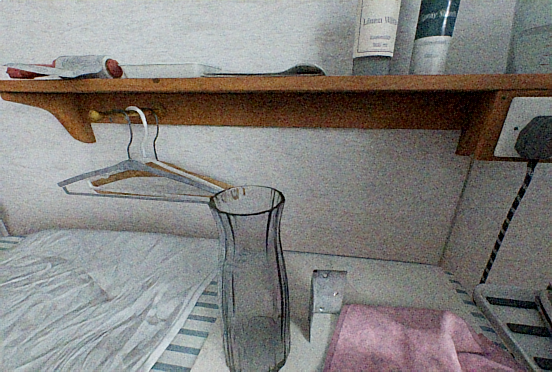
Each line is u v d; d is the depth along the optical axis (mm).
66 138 669
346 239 655
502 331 317
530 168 340
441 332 263
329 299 319
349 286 379
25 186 764
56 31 558
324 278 304
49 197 767
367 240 646
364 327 299
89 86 420
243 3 478
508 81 324
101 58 451
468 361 260
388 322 291
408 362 263
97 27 540
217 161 624
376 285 381
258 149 593
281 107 527
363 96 493
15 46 588
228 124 561
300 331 306
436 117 487
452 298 356
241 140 591
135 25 526
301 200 630
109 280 389
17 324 313
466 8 428
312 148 571
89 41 555
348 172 580
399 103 488
